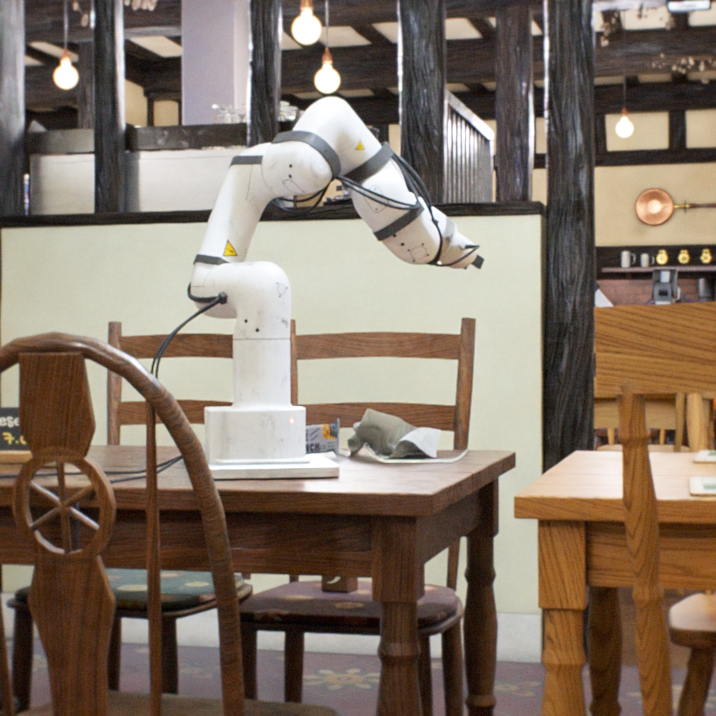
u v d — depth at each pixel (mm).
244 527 1910
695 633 2395
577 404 4252
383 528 1846
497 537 4279
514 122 7771
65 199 4782
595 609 2424
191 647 4490
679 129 11637
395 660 1847
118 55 4655
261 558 1904
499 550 4277
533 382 4248
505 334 4267
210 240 2153
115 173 4640
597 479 1976
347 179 2151
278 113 4544
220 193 2180
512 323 4262
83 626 1569
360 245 4371
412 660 1854
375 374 4364
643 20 9388
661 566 1779
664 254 11648
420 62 4389
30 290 4637
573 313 4252
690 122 11627
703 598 2688
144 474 2085
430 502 1805
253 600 2690
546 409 4277
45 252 4623
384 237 2214
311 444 2314
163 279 4526
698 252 11586
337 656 4351
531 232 4245
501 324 4269
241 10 6472
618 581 1792
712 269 11419
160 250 4528
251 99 4518
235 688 1538
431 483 1930
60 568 1565
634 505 1407
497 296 4272
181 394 4515
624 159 11740
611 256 11749
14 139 4737
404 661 1848
